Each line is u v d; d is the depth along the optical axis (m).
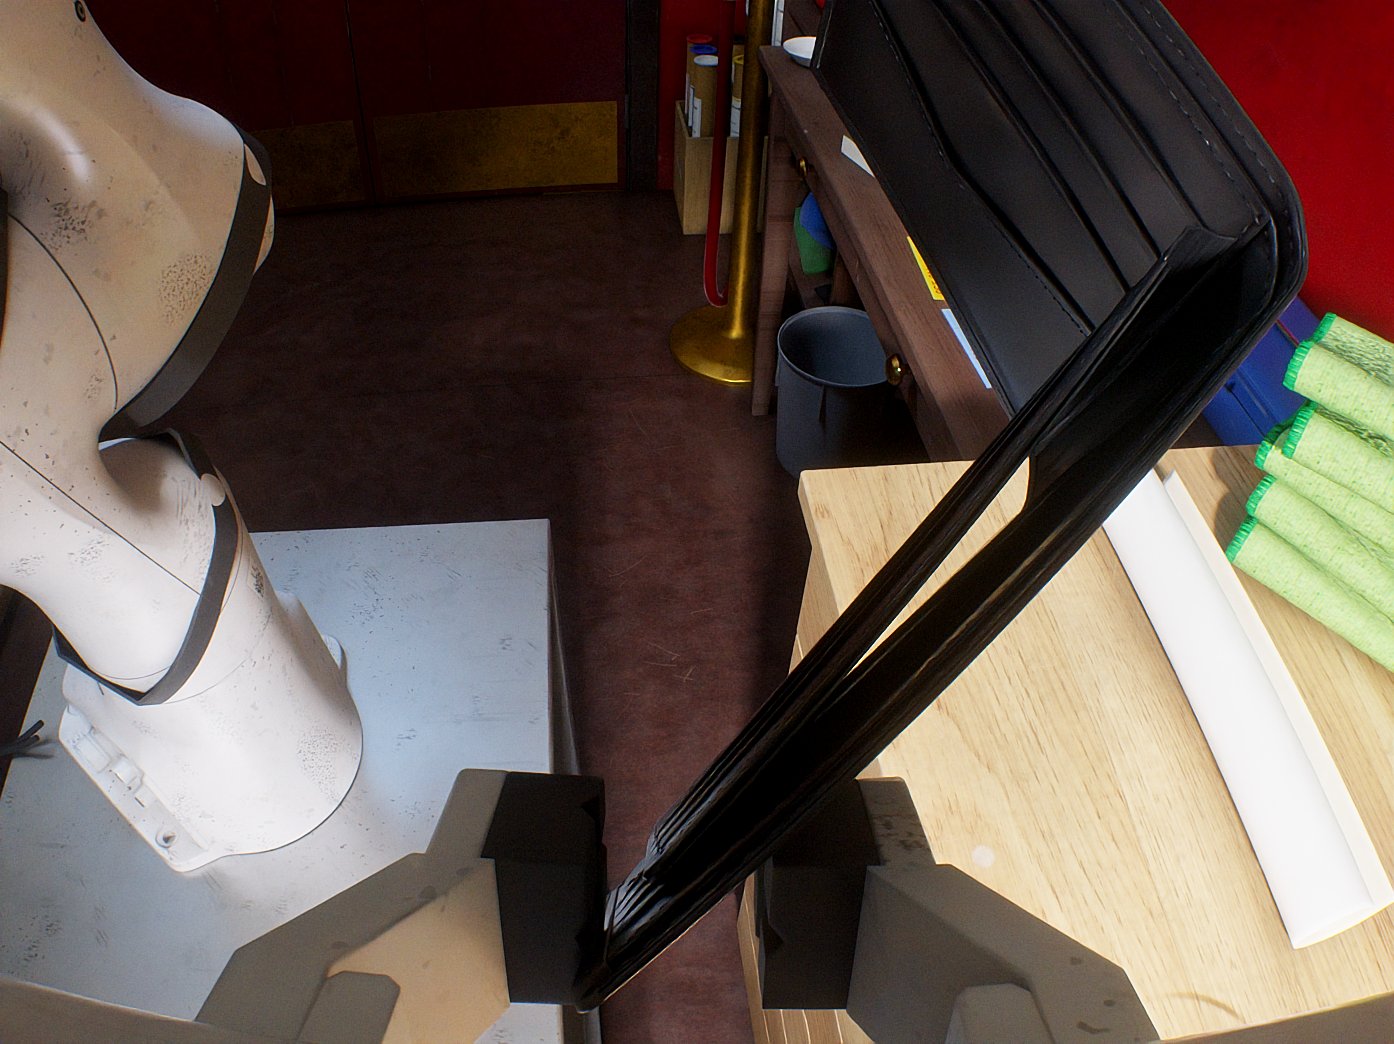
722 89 1.692
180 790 0.461
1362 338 0.493
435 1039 0.073
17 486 0.285
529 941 0.081
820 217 2.215
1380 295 0.845
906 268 0.992
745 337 2.092
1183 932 0.388
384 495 1.780
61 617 0.365
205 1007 0.055
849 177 1.137
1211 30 1.058
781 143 1.534
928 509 0.576
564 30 2.275
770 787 0.091
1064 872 0.412
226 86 2.217
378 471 1.824
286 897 0.493
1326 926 0.376
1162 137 0.114
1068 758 0.456
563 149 2.520
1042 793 0.442
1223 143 0.104
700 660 1.550
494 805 0.086
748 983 1.068
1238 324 0.104
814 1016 0.690
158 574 0.371
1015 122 0.142
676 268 2.360
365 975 0.061
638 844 1.320
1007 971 0.064
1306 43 0.887
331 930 0.065
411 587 0.658
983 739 0.464
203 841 0.492
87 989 0.435
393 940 0.067
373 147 2.427
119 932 0.463
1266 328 0.089
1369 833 0.417
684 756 1.425
